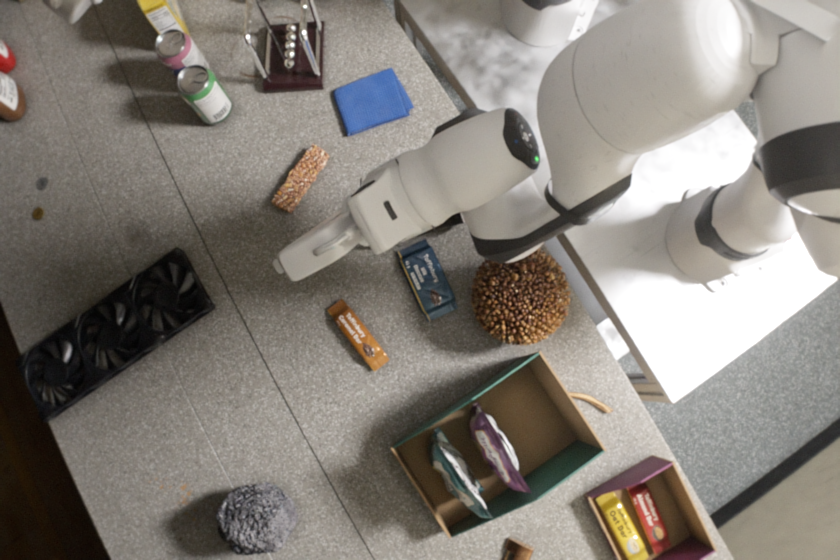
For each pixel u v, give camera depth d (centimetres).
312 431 88.4
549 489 71.5
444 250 92.8
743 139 95.7
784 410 172.6
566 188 50.1
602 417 87.2
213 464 87.9
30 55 102.7
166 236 94.9
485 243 66.1
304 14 85.2
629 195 94.6
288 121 97.7
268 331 91.4
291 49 95.7
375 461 87.3
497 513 76.1
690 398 174.7
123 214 95.9
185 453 88.4
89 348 91.9
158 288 90.9
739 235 74.3
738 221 72.7
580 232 93.7
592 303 156.2
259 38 101.0
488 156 54.0
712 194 80.9
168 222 95.3
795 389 173.7
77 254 94.9
